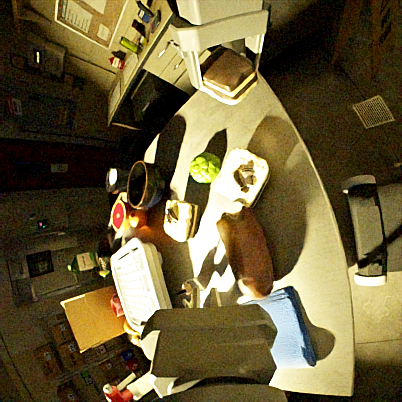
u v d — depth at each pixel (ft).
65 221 6.427
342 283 0.685
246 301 1.047
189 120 0.895
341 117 1.991
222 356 0.325
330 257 0.692
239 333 0.386
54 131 2.747
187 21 0.172
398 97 1.170
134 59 1.585
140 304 1.554
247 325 0.409
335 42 1.189
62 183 5.285
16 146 2.194
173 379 0.276
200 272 1.222
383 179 2.018
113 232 2.163
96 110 3.015
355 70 1.334
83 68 1.570
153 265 1.294
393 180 1.902
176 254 1.339
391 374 2.622
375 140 1.815
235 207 0.912
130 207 1.544
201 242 1.138
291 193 0.712
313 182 0.636
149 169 0.974
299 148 0.612
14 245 4.013
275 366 0.318
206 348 0.341
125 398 0.859
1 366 2.849
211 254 1.113
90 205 7.653
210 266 1.147
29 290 4.547
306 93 2.115
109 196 8.671
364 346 3.008
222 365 0.297
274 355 0.936
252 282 0.763
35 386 3.910
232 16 0.166
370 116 1.653
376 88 1.313
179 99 3.265
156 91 2.587
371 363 2.939
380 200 1.865
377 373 2.858
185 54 0.278
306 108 2.286
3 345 3.241
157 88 2.599
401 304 2.355
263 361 0.316
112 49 1.479
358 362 3.149
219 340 0.364
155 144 1.166
